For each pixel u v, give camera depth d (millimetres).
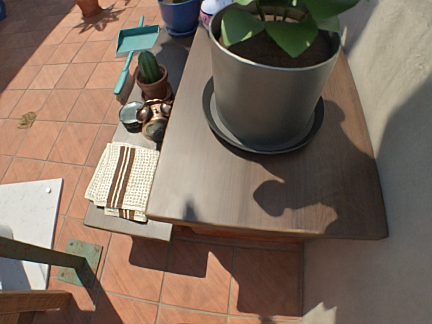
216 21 297
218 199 325
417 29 252
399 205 279
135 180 582
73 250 702
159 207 323
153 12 1420
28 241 710
